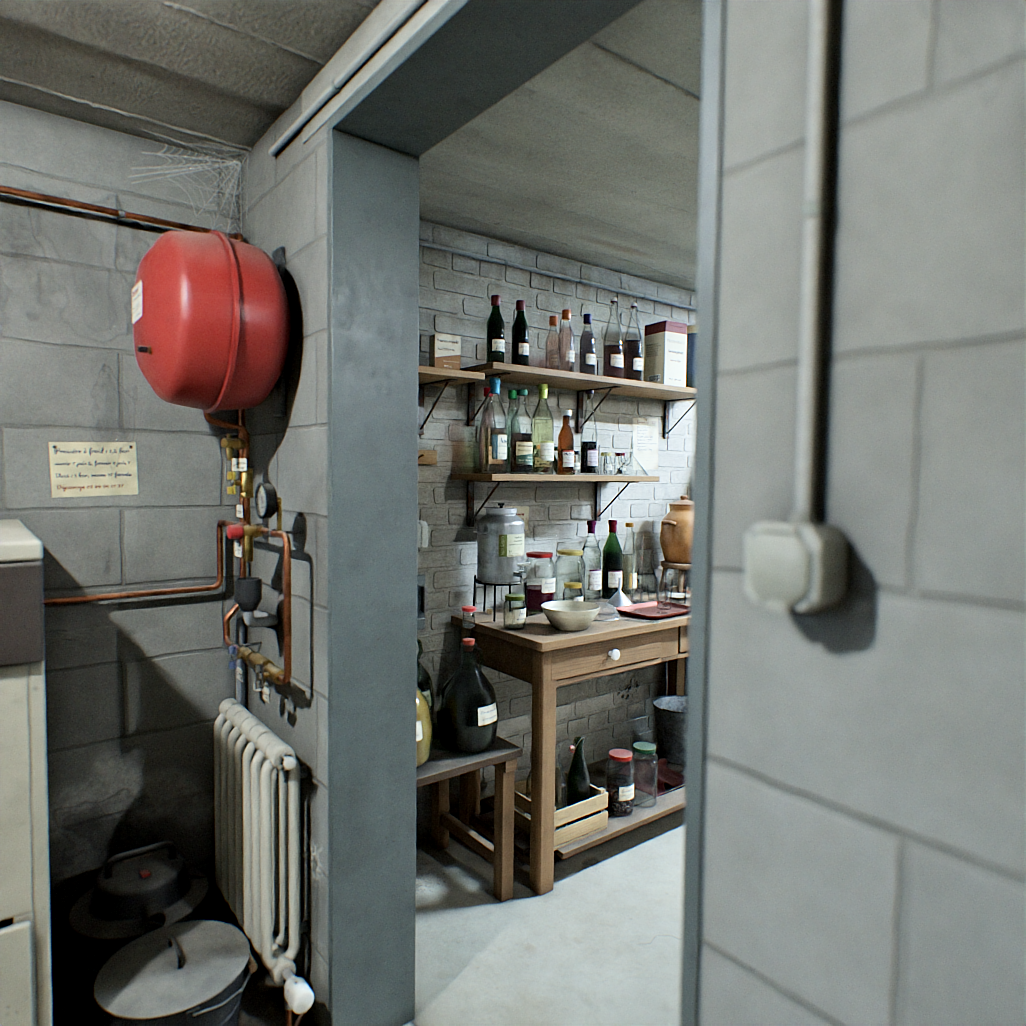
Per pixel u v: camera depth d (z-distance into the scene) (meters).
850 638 0.619
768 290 0.675
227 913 1.936
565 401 2.800
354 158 1.485
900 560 0.585
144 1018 1.294
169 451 1.877
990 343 0.530
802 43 0.643
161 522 1.873
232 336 1.468
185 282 1.419
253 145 1.844
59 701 1.751
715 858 0.738
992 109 0.526
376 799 1.587
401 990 1.651
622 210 2.265
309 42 1.397
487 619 2.424
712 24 0.714
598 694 2.997
